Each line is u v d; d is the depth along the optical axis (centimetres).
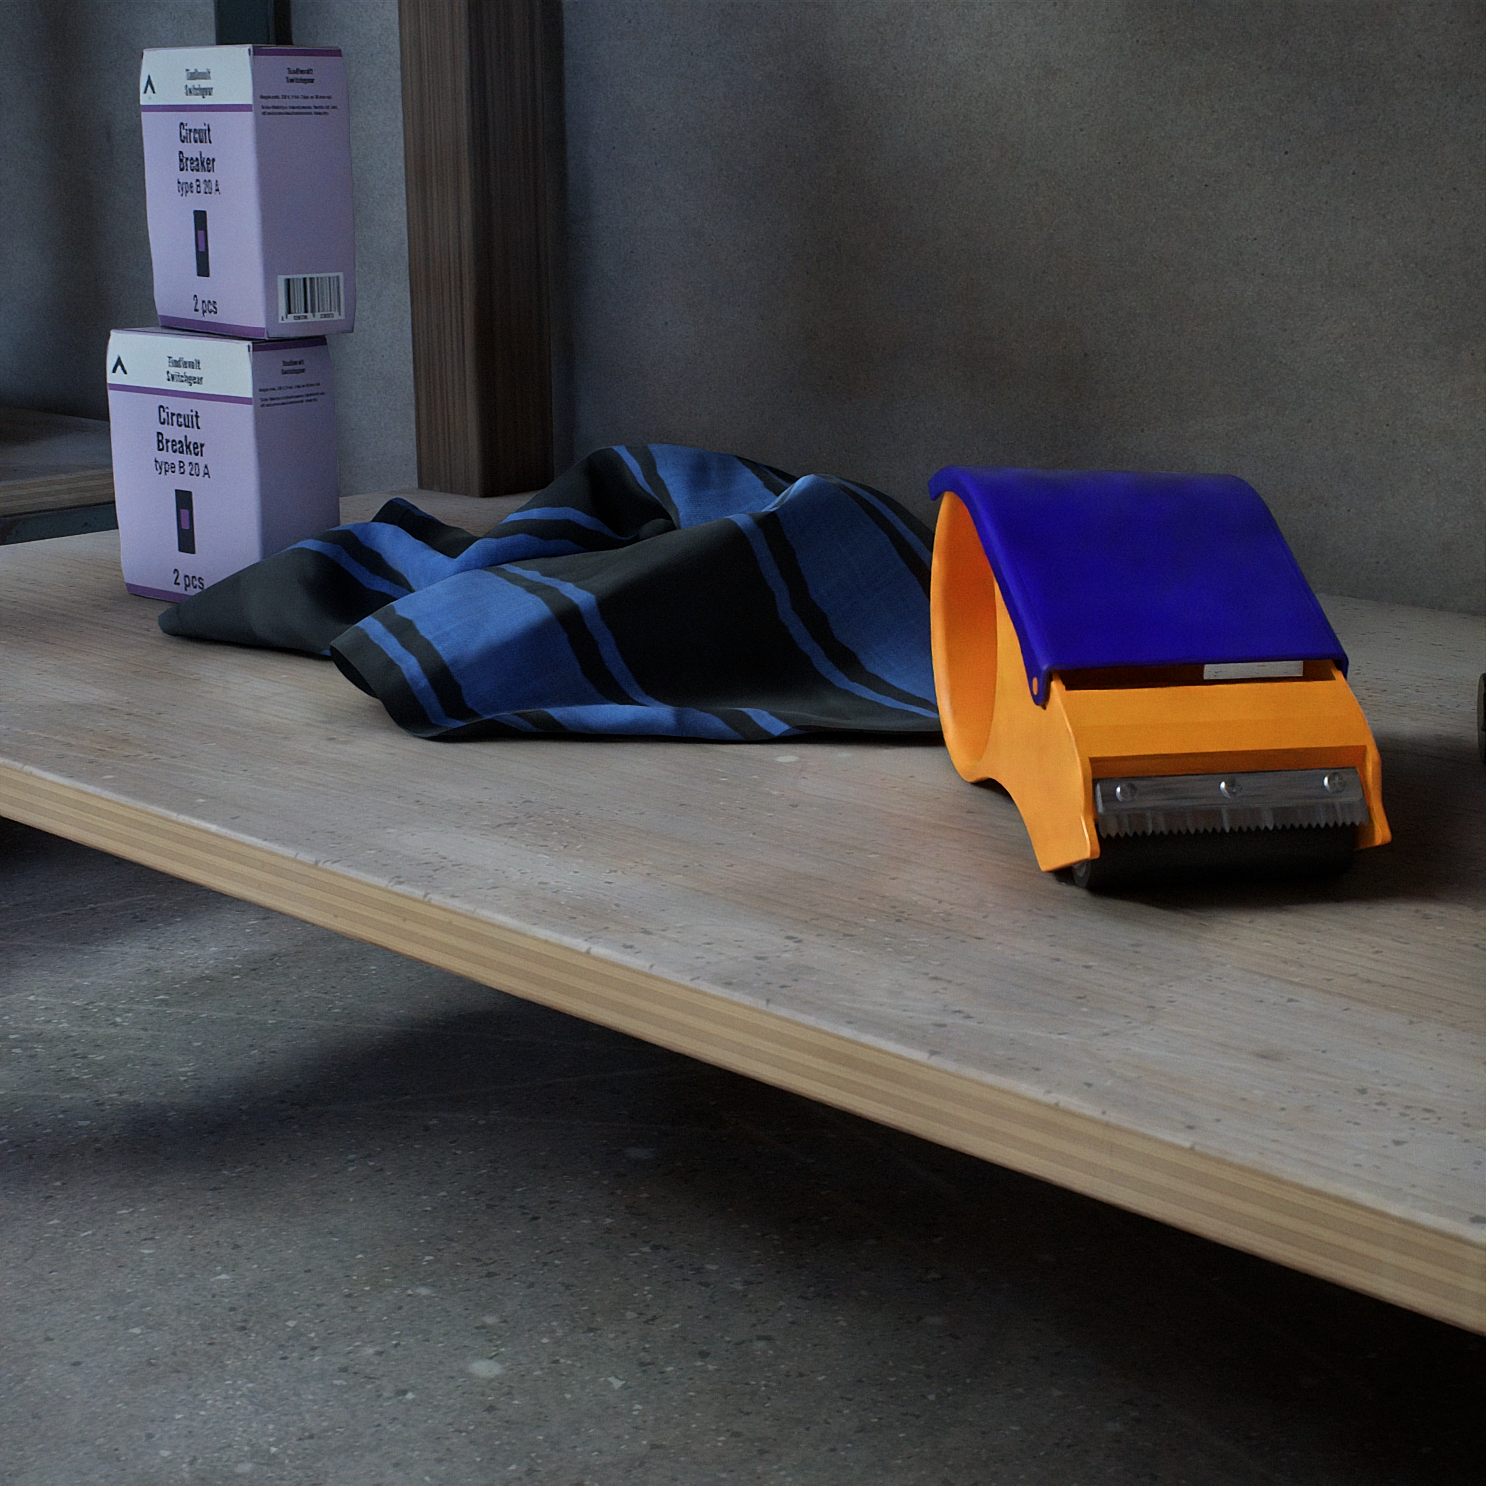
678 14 110.6
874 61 103.5
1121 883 55.7
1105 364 98.4
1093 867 55.1
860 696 73.6
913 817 62.2
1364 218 89.6
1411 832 60.7
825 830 61.2
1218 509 61.9
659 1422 72.6
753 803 63.6
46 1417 73.2
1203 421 95.8
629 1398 74.0
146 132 88.2
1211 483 63.3
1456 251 87.4
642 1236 84.6
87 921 118.0
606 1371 75.5
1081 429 99.9
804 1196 87.6
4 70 149.2
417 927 56.8
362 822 62.1
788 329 109.7
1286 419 93.3
